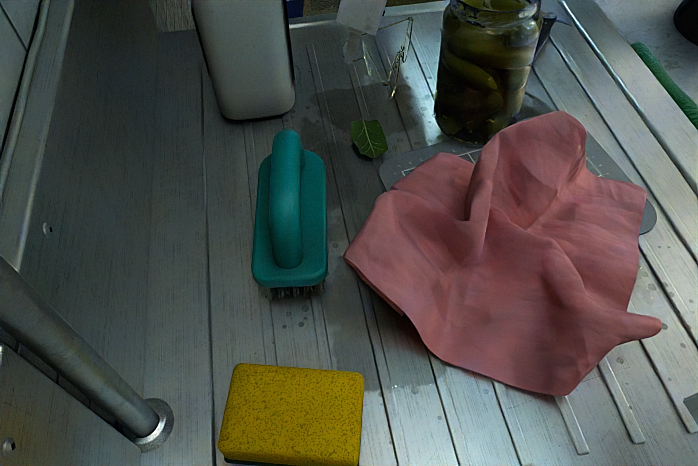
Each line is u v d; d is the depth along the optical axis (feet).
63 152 1.132
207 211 1.784
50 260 0.999
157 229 1.727
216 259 1.673
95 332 1.157
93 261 1.206
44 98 1.117
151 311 1.557
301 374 1.310
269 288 1.534
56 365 0.948
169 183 1.839
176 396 1.412
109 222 1.349
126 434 1.335
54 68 1.176
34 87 1.138
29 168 1.004
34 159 1.019
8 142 1.031
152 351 1.486
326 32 2.346
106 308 1.241
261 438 1.224
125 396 1.161
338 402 1.269
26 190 0.974
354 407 1.263
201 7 1.628
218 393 1.429
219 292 1.606
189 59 2.229
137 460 1.292
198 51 2.259
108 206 1.359
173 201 1.793
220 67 1.805
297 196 1.409
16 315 0.805
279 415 1.253
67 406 0.978
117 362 1.258
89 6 1.449
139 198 1.648
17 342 0.978
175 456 1.326
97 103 1.394
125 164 1.557
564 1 2.435
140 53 1.944
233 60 1.784
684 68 2.651
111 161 1.436
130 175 1.591
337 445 1.213
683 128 1.958
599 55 2.216
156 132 1.983
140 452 1.321
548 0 2.464
